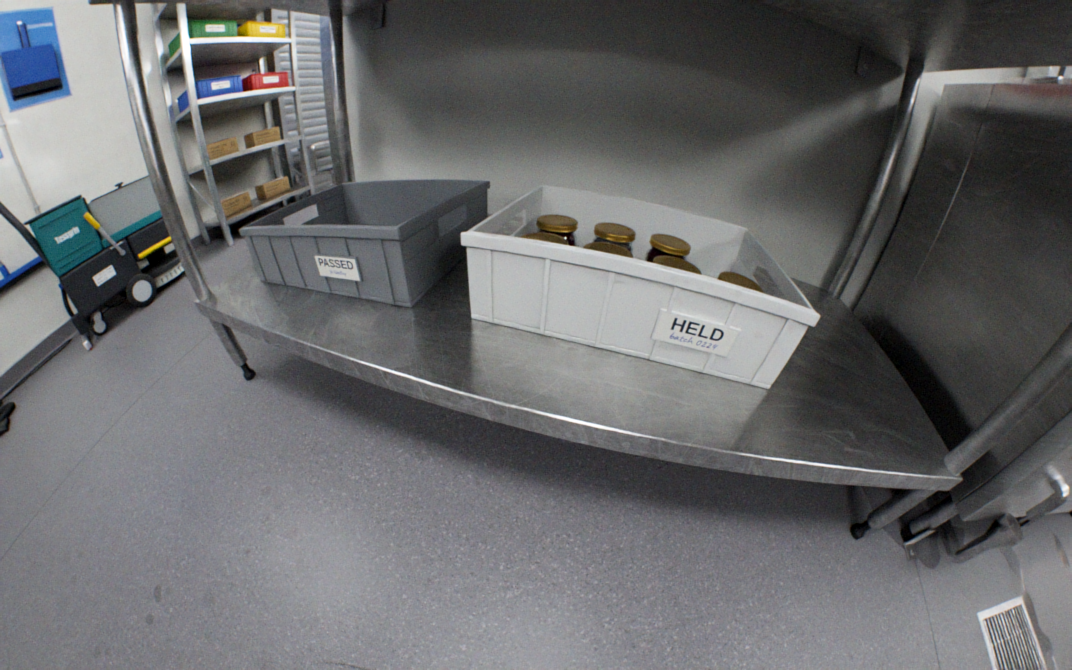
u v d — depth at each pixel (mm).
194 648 166
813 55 338
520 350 367
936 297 331
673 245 432
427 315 413
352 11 473
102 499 250
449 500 449
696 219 498
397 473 475
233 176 1485
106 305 763
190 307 832
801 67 368
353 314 409
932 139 275
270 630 236
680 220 510
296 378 615
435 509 435
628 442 291
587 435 300
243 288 470
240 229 411
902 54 203
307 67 1592
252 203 1573
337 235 370
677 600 330
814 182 514
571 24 471
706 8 366
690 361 346
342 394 594
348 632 269
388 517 414
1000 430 127
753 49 390
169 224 323
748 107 477
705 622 298
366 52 576
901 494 273
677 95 518
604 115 595
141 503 291
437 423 562
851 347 418
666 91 520
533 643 292
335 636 260
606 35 472
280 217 494
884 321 495
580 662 272
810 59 347
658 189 669
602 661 271
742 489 463
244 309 413
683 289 298
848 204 502
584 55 514
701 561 372
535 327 388
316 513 395
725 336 307
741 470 276
